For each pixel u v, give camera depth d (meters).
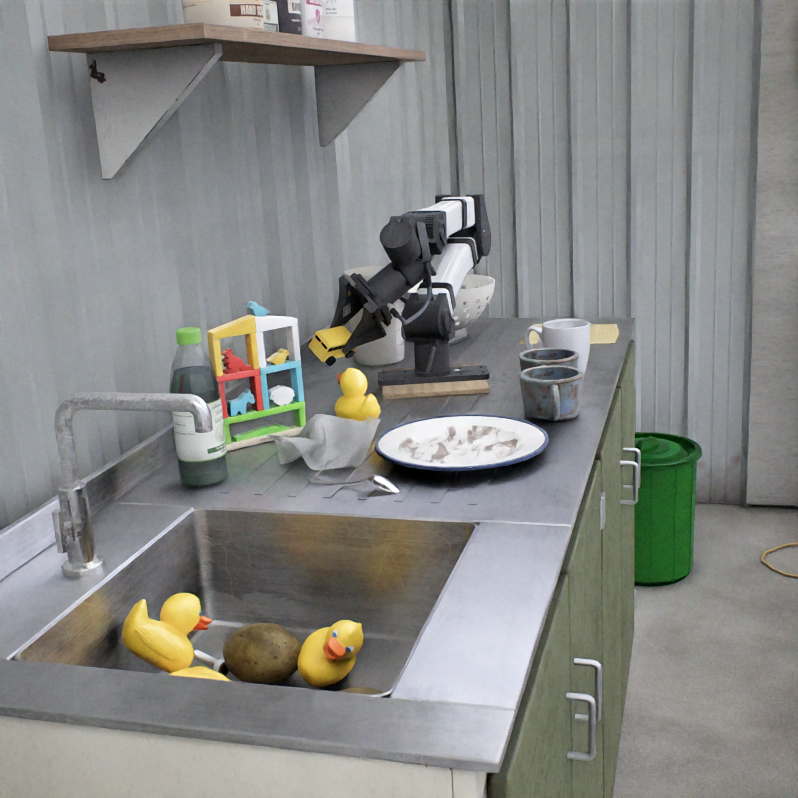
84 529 1.184
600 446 1.660
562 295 3.628
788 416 3.489
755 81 3.270
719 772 2.230
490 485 1.396
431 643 0.995
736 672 2.607
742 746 2.313
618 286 3.569
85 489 1.181
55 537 1.160
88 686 0.955
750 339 3.475
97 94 1.445
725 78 3.307
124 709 0.914
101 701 0.928
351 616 1.361
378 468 1.487
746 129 3.330
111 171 1.470
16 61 1.333
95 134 1.523
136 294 1.599
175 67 1.404
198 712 0.902
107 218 1.557
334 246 2.490
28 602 1.131
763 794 2.152
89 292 1.515
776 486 3.561
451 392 1.834
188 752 0.895
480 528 1.257
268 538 1.362
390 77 2.234
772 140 3.276
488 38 3.465
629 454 2.260
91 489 1.362
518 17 3.409
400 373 1.928
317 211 2.404
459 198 1.986
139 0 1.634
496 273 3.669
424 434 1.597
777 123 3.259
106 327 1.556
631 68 3.348
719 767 2.246
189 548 1.366
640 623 2.875
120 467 1.430
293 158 2.256
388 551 1.321
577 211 3.513
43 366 1.412
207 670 1.177
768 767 2.236
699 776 2.220
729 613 2.901
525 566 1.147
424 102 3.285
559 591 1.183
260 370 1.603
